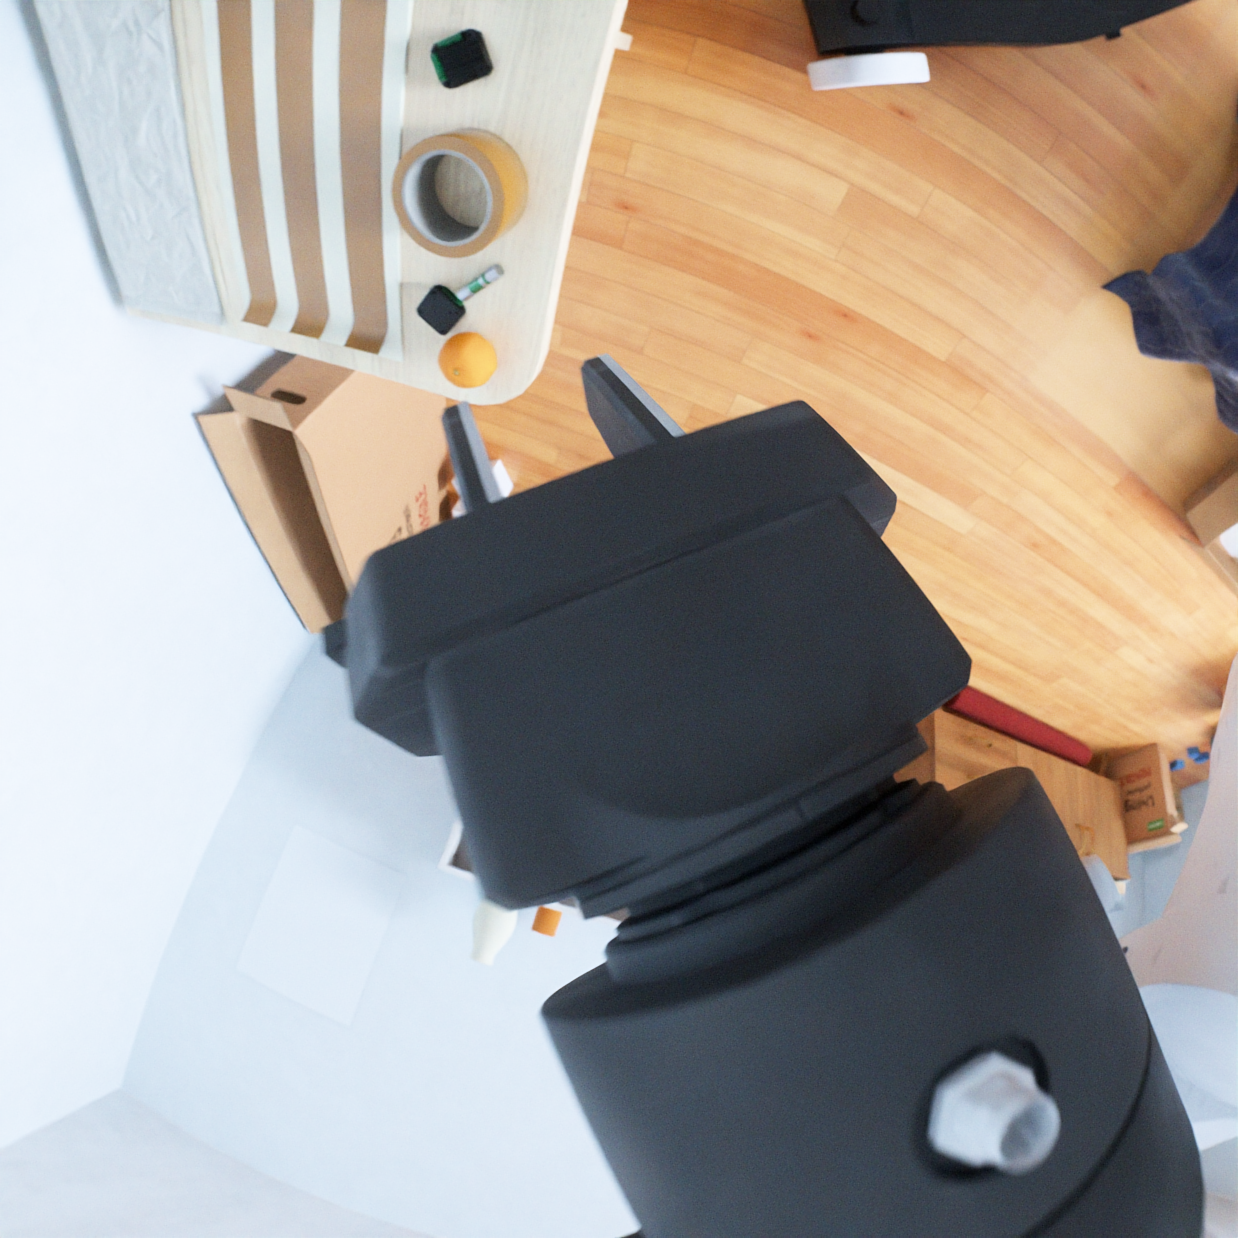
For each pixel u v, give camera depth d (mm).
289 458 1079
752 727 65
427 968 1323
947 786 1584
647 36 595
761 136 712
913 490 1268
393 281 434
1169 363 680
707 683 70
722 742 65
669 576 79
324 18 213
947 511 1279
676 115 719
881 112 598
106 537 699
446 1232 834
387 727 89
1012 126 511
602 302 1110
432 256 408
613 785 64
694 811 57
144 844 976
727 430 92
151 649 911
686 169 807
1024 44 338
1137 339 639
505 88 270
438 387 543
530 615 78
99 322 508
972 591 1482
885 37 392
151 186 339
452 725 70
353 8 208
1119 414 839
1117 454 916
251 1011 1085
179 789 1116
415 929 1376
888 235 788
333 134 307
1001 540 1282
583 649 74
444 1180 948
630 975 58
